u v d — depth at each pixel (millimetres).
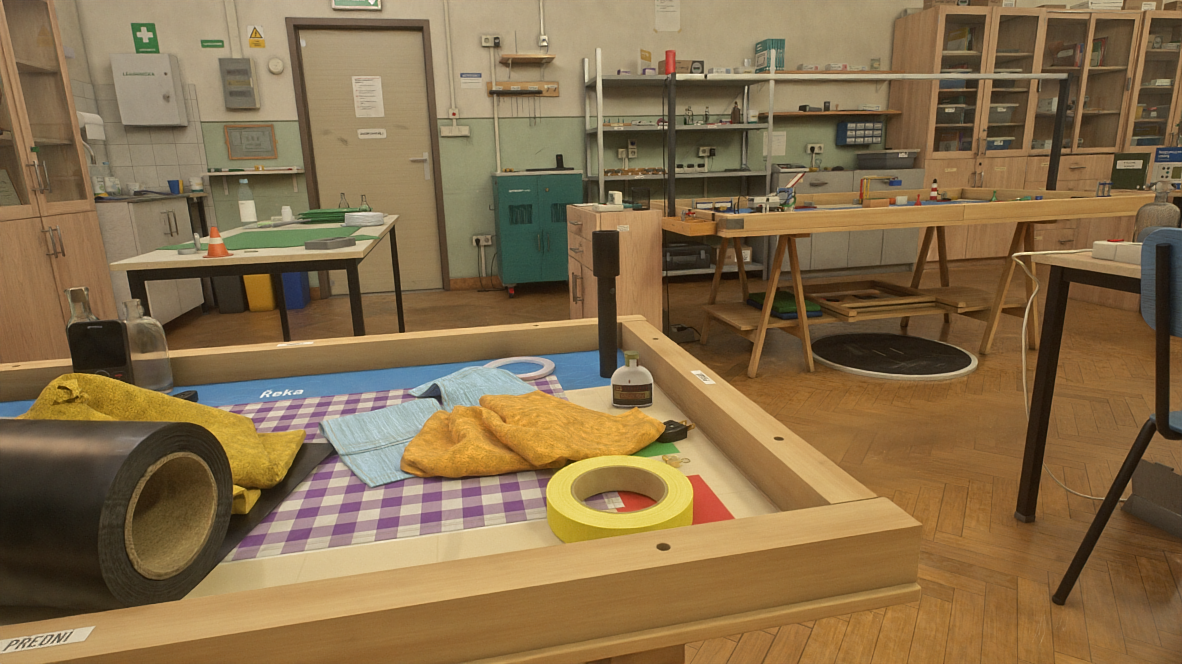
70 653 343
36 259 2989
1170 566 1519
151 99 4377
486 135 5033
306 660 367
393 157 5030
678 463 622
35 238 2994
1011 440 2210
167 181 4386
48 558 386
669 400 799
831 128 5618
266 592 388
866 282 3653
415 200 5136
